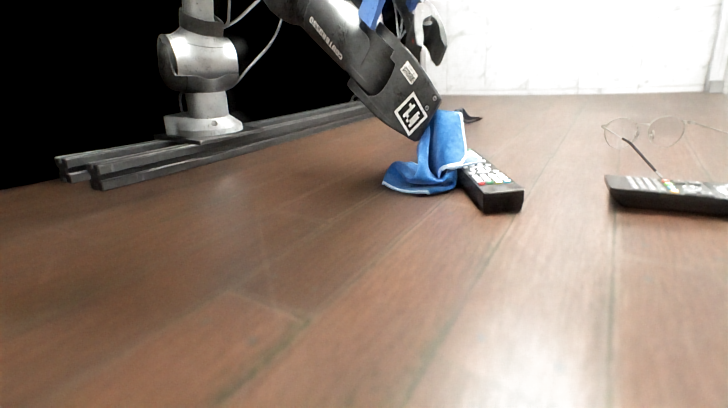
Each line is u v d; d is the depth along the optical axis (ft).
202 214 1.532
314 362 0.769
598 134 2.529
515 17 4.682
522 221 1.337
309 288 1.008
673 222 1.297
